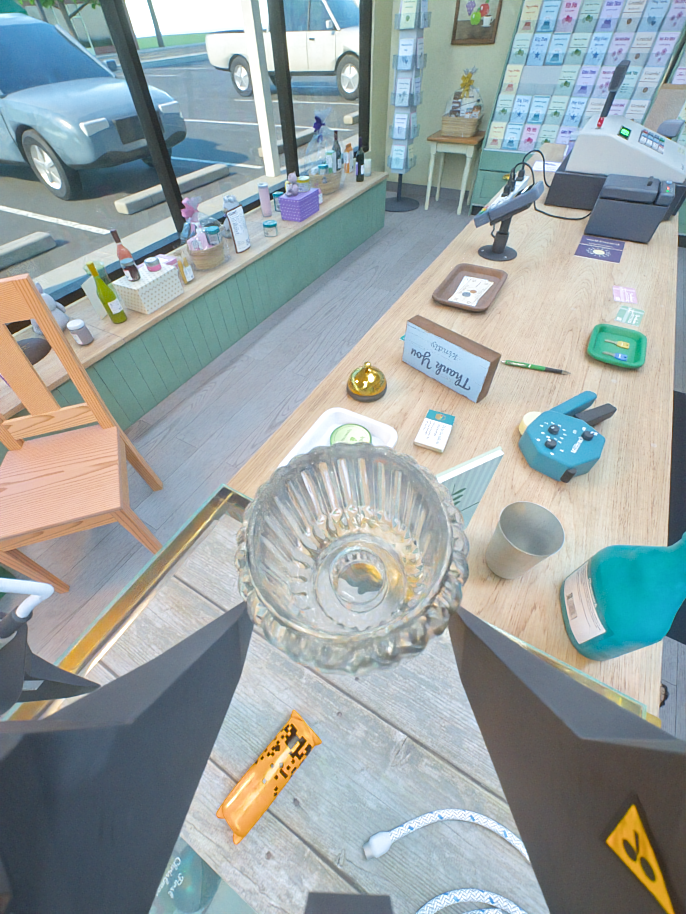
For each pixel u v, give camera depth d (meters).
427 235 3.547
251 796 0.319
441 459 0.640
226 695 0.097
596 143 1.222
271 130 4.688
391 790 0.334
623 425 0.673
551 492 0.589
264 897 0.296
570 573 0.505
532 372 0.778
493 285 1.011
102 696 0.069
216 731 0.092
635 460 0.622
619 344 0.816
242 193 4.628
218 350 2.407
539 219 1.309
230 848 0.314
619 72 1.228
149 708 0.067
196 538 0.527
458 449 0.653
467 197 4.081
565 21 2.797
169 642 0.422
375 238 3.551
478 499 0.478
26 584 0.146
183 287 2.102
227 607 0.444
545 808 0.068
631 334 0.825
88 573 1.510
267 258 2.471
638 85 2.768
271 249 2.443
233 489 0.561
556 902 0.065
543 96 3.032
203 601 0.450
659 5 2.542
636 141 1.226
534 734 0.071
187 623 0.434
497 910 0.283
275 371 2.303
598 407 0.658
